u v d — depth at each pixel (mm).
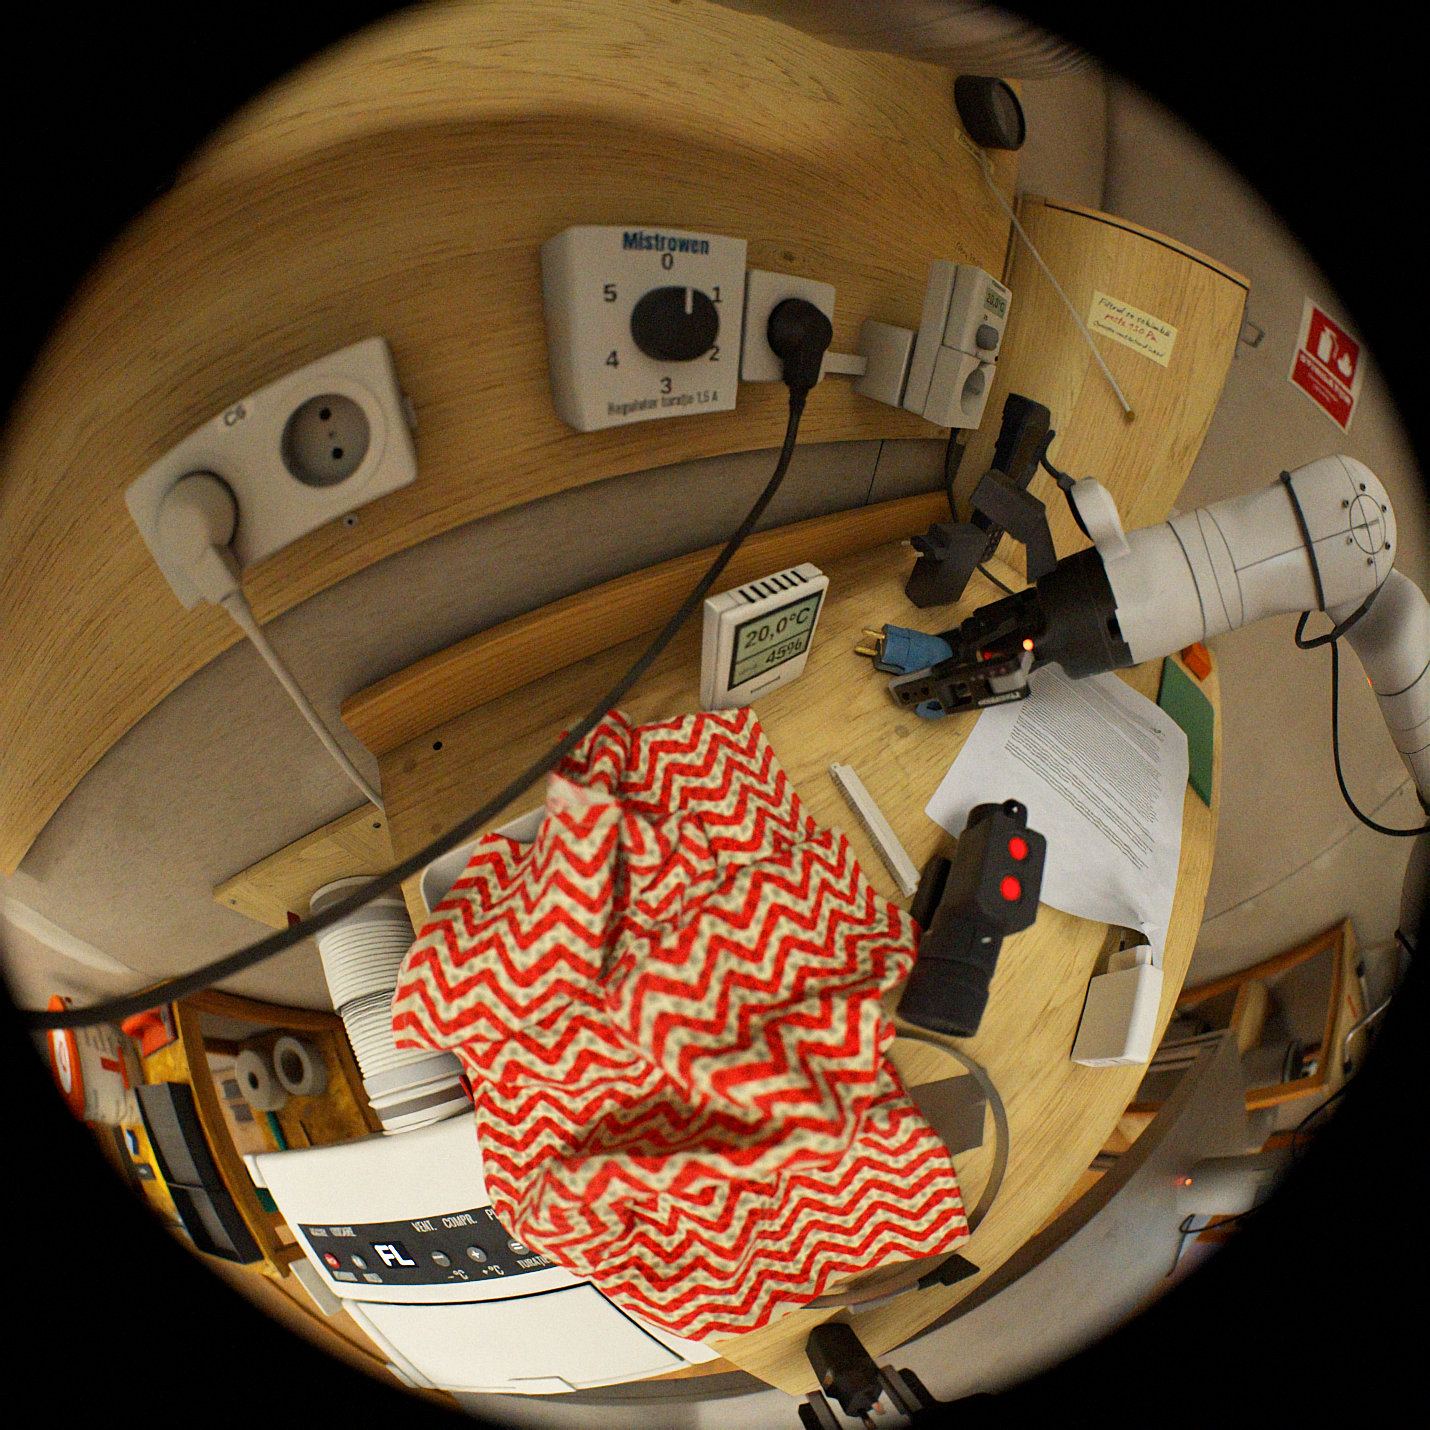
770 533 352
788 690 304
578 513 259
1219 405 222
